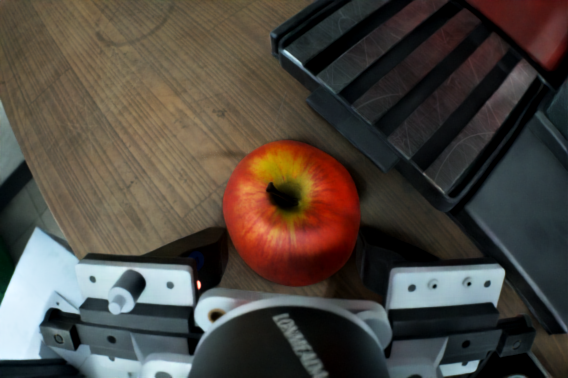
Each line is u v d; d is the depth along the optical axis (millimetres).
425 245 223
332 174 180
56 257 691
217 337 98
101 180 252
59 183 254
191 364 103
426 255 163
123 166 253
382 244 178
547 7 168
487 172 212
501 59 234
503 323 123
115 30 288
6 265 1129
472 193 201
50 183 255
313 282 188
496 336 120
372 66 242
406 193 232
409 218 228
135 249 237
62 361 610
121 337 128
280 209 176
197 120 257
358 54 223
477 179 199
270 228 173
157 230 239
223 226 236
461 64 217
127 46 282
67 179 254
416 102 233
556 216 190
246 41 272
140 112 263
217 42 274
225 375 80
